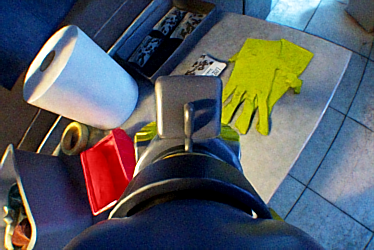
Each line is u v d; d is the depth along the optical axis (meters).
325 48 0.291
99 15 0.417
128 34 0.472
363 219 0.696
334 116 0.952
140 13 0.509
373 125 0.835
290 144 0.263
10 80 0.229
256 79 0.315
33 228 0.215
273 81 0.304
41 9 0.210
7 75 0.220
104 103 0.328
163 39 0.457
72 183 0.396
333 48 0.284
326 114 0.975
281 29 0.340
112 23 0.459
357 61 0.987
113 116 0.370
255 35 0.359
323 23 1.175
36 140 0.457
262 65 0.320
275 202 0.925
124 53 0.472
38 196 0.282
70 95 0.264
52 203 0.294
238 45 0.366
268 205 0.934
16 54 0.202
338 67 0.270
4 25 0.172
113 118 0.375
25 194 0.250
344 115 0.929
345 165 0.842
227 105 0.323
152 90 0.411
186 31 0.411
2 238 0.331
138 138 0.095
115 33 0.484
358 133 0.863
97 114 0.336
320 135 0.952
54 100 0.253
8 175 0.349
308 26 1.216
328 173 0.867
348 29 1.079
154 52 0.452
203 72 0.348
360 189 0.763
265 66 0.317
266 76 0.310
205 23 0.386
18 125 0.391
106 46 0.486
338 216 0.768
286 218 0.874
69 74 0.244
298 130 0.265
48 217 0.258
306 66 0.290
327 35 1.133
